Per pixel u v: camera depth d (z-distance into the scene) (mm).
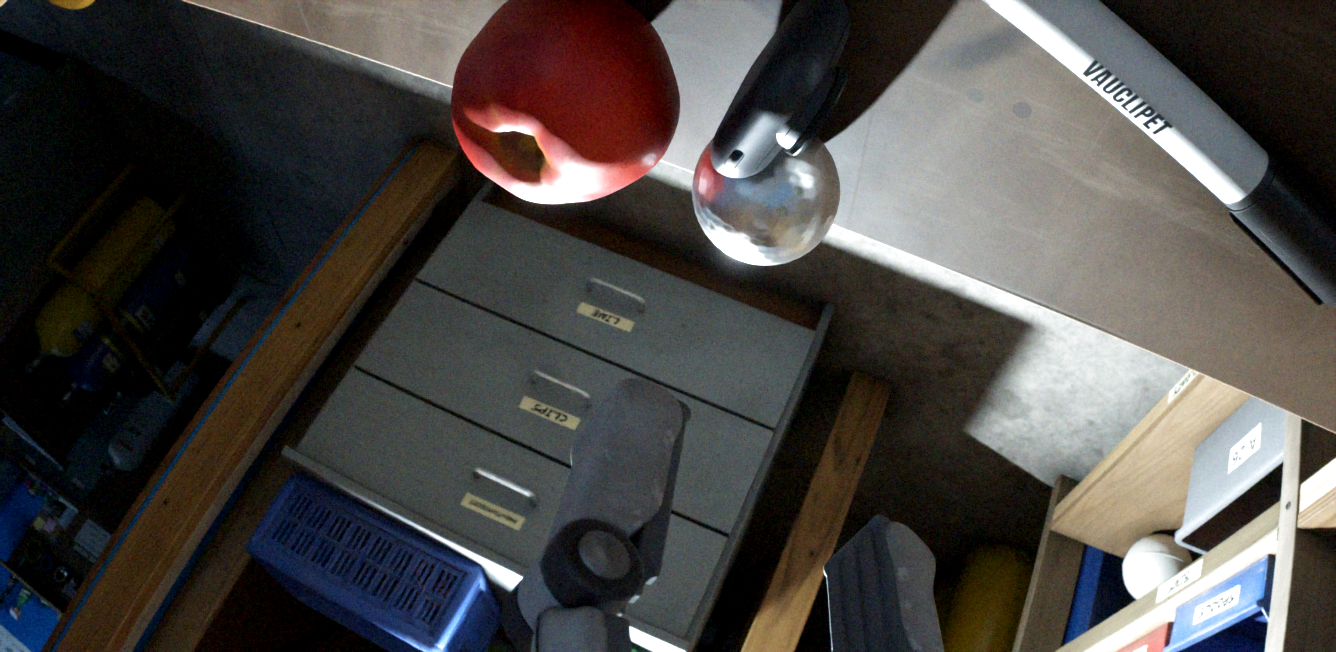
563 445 1558
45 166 2339
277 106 2046
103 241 2554
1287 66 184
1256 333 250
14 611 4583
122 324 2672
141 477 3890
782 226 245
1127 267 254
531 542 1458
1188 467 1486
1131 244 247
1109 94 196
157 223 2605
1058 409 1745
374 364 1614
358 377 1596
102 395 2760
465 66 233
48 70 2226
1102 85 195
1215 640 1070
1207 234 232
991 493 2088
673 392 1631
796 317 1800
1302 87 186
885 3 222
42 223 2404
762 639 1597
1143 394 1604
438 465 1518
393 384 1600
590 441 134
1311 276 204
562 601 104
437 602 1423
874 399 1890
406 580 1432
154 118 2364
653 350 1676
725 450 1576
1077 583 1892
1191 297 251
